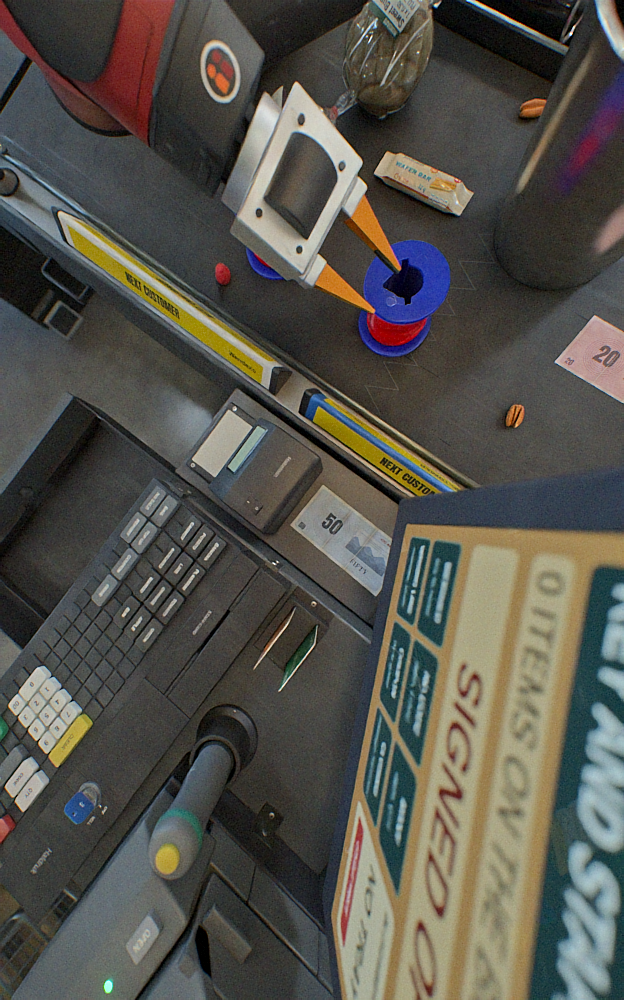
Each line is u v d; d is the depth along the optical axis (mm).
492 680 154
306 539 491
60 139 570
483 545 180
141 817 378
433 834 174
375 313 417
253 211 295
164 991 274
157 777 423
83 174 563
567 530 133
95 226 544
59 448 676
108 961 294
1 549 701
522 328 471
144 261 530
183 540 396
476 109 494
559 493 141
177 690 379
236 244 527
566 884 109
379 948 204
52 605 708
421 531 257
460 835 156
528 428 463
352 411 482
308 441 498
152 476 697
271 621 391
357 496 486
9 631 640
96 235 510
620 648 106
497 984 127
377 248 350
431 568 230
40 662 422
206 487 513
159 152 286
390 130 507
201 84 233
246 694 415
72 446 681
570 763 114
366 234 340
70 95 304
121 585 414
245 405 512
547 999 110
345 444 473
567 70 319
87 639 414
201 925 288
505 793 136
